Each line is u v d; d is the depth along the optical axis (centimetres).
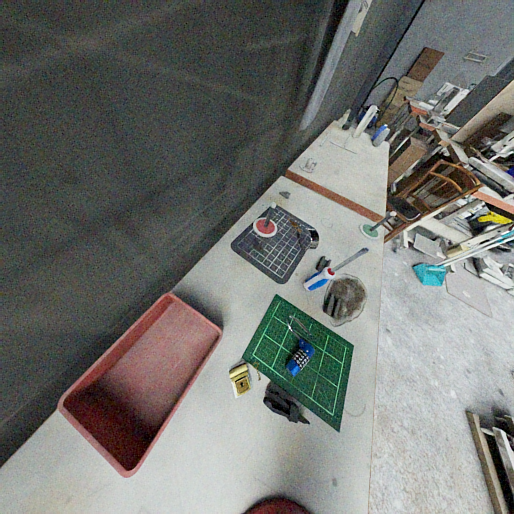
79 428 19.9
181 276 43.8
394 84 409.6
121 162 17.0
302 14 30.3
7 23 8.7
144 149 18.3
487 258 171.2
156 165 20.6
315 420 28.9
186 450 24.3
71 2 10.0
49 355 21.5
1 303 14.5
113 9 11.5
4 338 16.1
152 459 23.2
